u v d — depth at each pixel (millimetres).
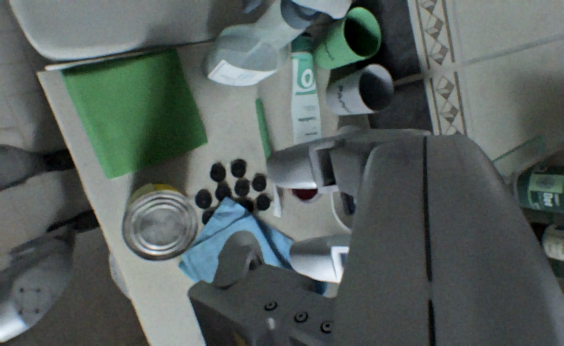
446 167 68
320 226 518
